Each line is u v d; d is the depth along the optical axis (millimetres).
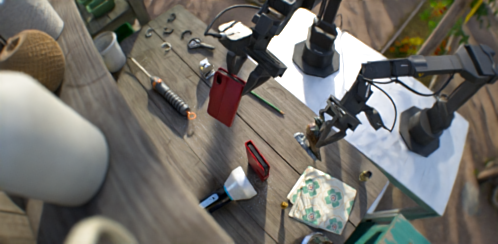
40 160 105
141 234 157
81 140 147
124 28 1306
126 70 789
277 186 599
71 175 134
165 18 919
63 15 302
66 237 149
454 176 657
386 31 2116
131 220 162
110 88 222
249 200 582
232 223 555
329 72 853
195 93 734
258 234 542
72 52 253
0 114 79
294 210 564
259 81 472
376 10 2280
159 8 2303
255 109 705
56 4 326
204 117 694
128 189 174
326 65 863
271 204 577
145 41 856
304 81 844
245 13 2201
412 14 2192
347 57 901
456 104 525
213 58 801
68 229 153
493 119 1631
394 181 691
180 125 682
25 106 95
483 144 1516
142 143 193
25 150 93
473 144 1522
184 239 157
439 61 403
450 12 911
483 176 1303
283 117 692
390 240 516
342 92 822
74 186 140
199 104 715
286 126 679
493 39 2234
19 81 97
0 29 184
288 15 384
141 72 781
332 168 618
